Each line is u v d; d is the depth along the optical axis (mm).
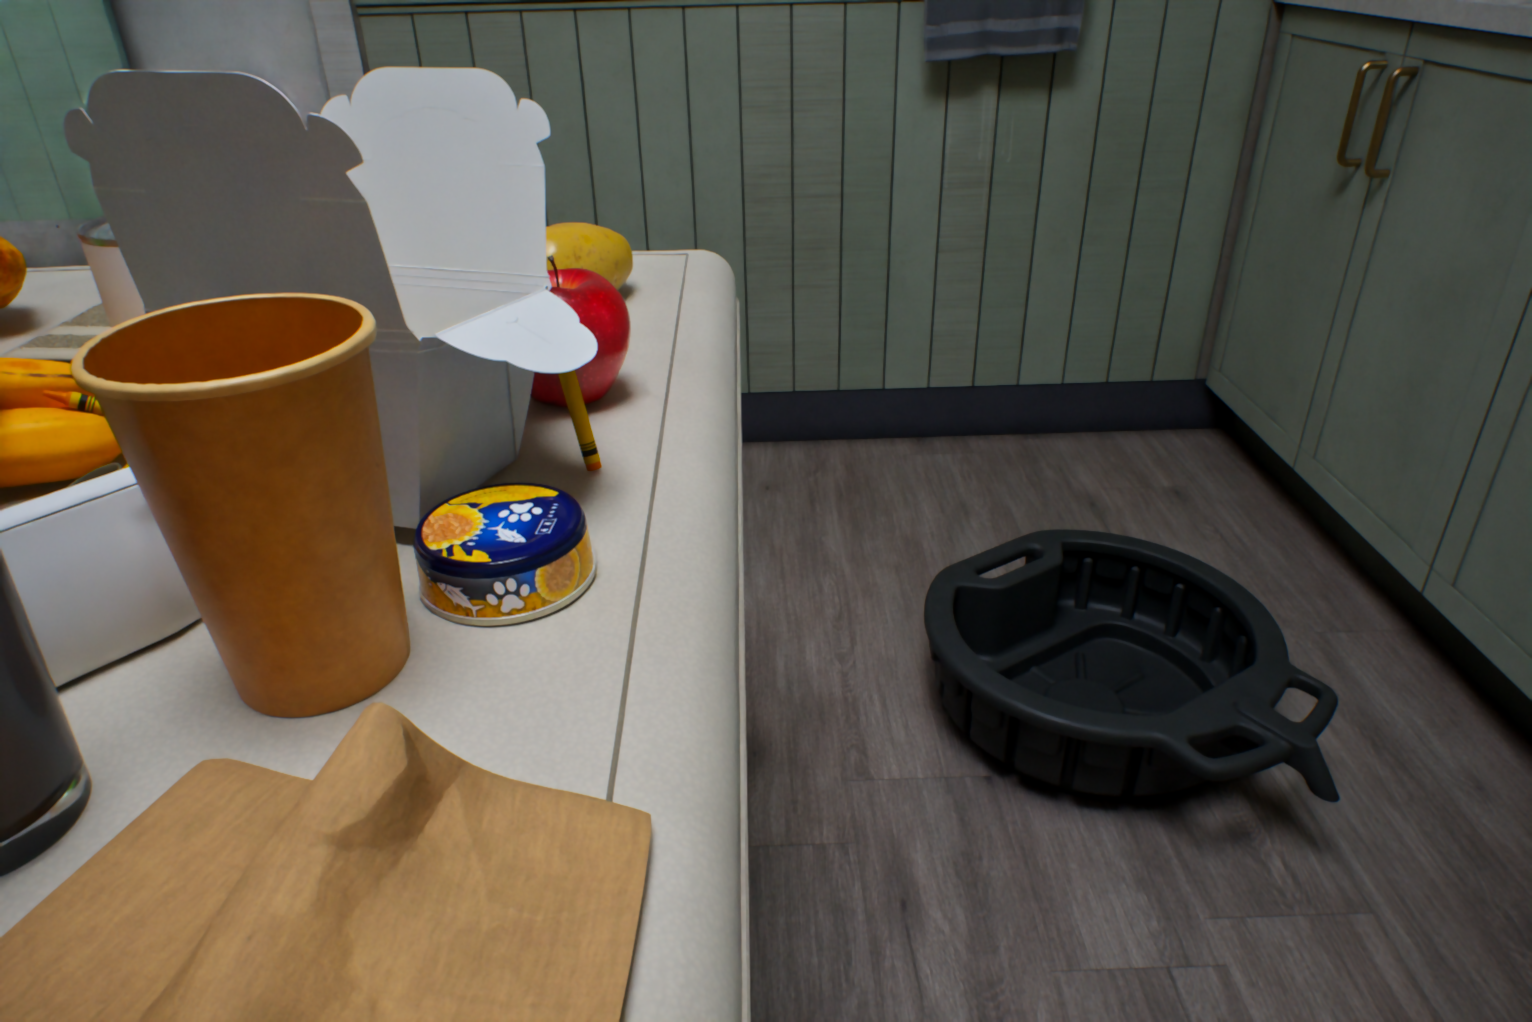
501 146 511
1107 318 2082
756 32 1802
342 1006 253
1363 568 1730
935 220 1974
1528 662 1271
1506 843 1217
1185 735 1163
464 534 430
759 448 2180
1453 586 1408
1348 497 1643
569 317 496
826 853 1227
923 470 2076
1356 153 1599
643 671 396
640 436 577
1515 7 1243
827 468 2093
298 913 258
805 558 1798
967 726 1347
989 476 2047
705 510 516
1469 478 1365
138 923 294
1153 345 2114
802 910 1156
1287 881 1176
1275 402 1868
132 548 393
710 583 464
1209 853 1214
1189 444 2152
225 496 318
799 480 2050
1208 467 2060
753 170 1920
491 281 529
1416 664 1509
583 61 1819
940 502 1960
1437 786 1299
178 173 390
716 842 339
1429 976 1068
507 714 373
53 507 375
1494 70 1297
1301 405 1774
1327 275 1689
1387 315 1534
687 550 477
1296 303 1787
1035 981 1073
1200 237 2003
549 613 428
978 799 1296
